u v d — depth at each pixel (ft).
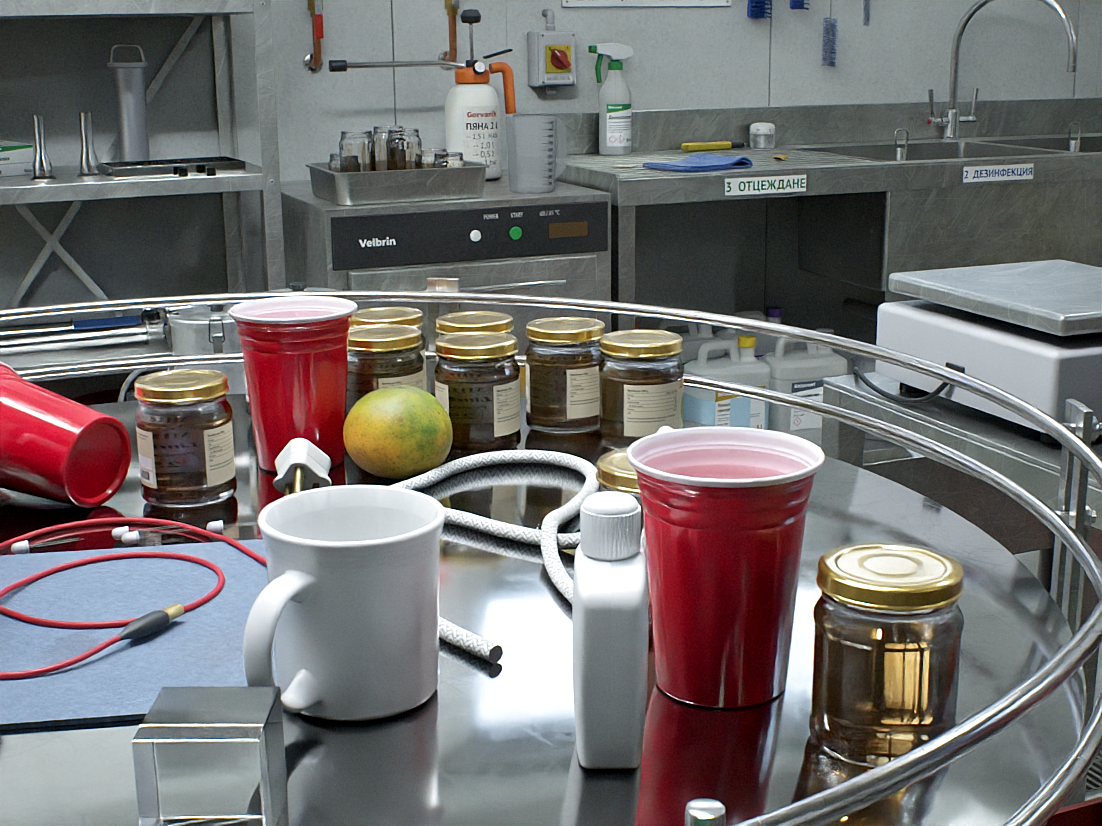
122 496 3.497
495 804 2.087
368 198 9.526
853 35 12.791
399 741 2.276
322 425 3.645
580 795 2.109
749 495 2.247
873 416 4.352
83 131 9.519
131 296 10.964
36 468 3.326
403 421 3.512
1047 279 4.229
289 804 2.092
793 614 2.398
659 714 2.356
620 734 2.135
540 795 2.110
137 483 3.597
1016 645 2.597
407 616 2.315
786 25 12.523
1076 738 2.253
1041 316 3.770
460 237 9.698
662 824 2.029
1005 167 11.305
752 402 11.317
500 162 11.008
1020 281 4.200
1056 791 1.869
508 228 9.811
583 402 3.948
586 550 2.156
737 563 2.288
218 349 7.892
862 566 2.186
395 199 9.597
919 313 4.224
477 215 9.708
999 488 3.163
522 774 2.171
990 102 13.414
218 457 3.400
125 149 10.134
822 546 3.108
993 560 3.012
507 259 9.886
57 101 10.459
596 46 11.628
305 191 10.415
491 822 2.039
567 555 3.074
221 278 11.190
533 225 9.874
